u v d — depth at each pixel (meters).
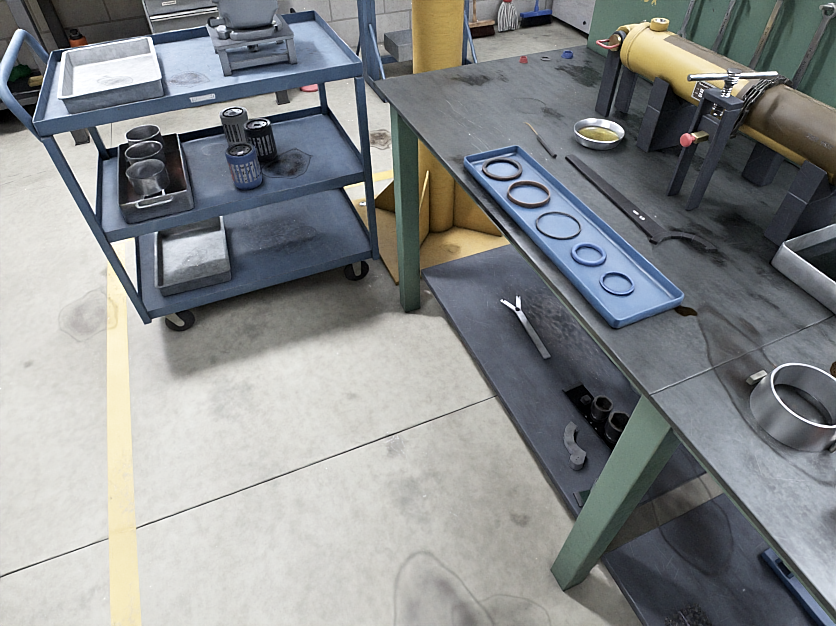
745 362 0.710
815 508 0.565
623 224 0.932
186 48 1.625
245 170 1.599
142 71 1.492
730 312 0.777
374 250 1.895
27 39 1.459
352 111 3.077
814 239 0.859
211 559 1.314
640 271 0.839
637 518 1.377
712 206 0.969
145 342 1.830
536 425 1.359
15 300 1.987
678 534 1.155
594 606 1.229
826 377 0.639
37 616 1.217
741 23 1.084
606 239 0.897
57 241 2.243
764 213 0.953
